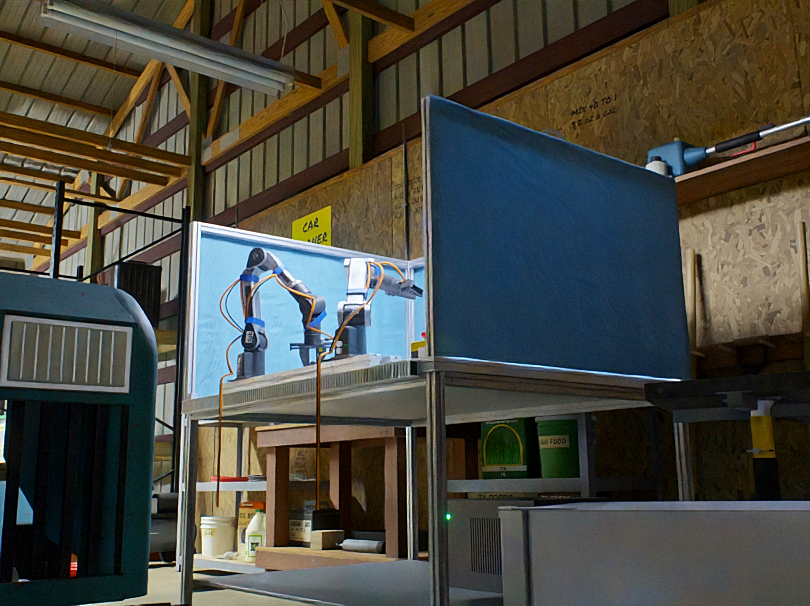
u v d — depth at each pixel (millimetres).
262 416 3260
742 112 3403
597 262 2517
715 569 1172
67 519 955
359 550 4118
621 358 2518
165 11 8157
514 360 2233
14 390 942
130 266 6769
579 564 1252
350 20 5708
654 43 3770
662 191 2796
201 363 3191
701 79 3565
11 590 907
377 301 3759
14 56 8238
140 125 8530
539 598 1268
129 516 999
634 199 2691
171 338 6796
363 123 5470
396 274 3857
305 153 6194
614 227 2602
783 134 3260
